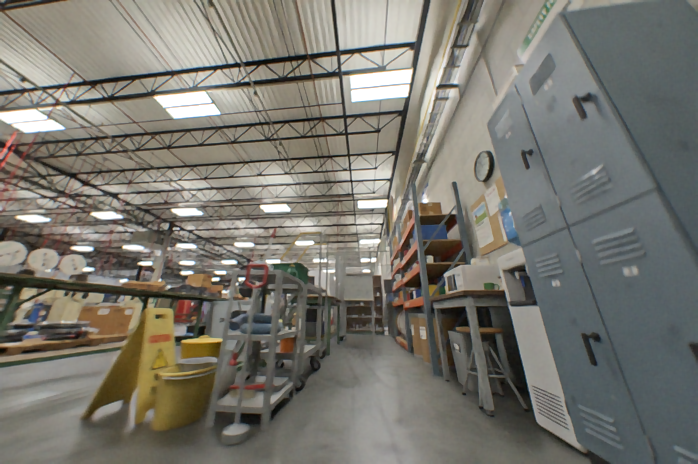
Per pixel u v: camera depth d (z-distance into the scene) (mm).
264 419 1225
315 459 973
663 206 640
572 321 933
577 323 911
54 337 3681
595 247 831
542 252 1078
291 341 2085
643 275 691
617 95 781
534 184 1115
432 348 2432
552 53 989
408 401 1636
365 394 1768
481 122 2496
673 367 630
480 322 2465
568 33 911
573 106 900
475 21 2390
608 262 784
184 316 11632
